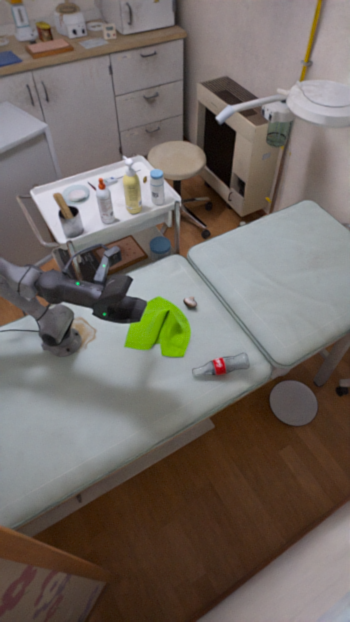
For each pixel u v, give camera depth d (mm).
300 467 1727
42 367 1223
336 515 1376
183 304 1386
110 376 1215
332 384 1972
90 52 2215
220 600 1401
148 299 1394
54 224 1428
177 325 1287
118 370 1230
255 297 1419
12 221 2059
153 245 1713
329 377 1994
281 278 1475
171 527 1572
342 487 1683
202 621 1195
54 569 710
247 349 1290
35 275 1028
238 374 1238
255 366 1256
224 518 1598
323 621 231
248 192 2406
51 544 1521
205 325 1338
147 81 2535
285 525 1589
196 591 1449
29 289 1011
